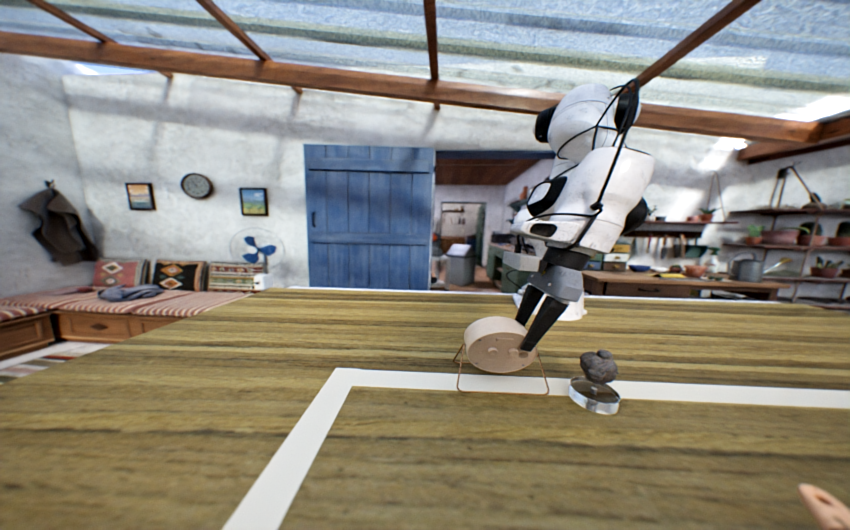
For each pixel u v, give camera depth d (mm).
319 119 1962
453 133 1901
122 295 1777
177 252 2252
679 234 1859
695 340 522
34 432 259
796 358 454
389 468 229
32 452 237
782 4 848
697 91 1332
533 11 1034
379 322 581
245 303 699
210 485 211
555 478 224
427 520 189
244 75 1567
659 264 1944
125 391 325
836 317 693
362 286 2015
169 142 2088
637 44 1092
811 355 467
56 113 2047
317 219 1914
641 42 1079
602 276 1565
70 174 2140
